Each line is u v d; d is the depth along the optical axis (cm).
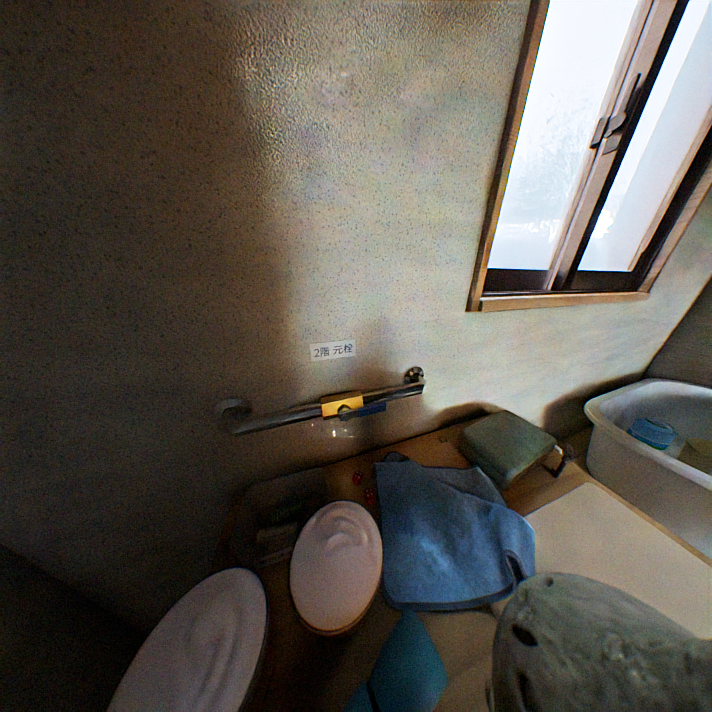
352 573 15.3
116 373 20.5
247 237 19.9
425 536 25.3
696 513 39.8
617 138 35.2
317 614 13.7
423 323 32.2
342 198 21.5
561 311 44.9
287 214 20.3
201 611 13.5
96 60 13.4
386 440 40.6
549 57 29.5
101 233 16.4
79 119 14.0
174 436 25.1
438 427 45.5
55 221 15.4
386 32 17.8
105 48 13.4
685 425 70.2
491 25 20.2
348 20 16.7
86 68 13.4
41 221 15.2
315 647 18.2
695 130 42.4
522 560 21.0
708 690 5.8
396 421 39.4
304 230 21.4
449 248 28.5
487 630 19.1
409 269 27.6
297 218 20.8
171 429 24.6
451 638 18.7
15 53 12.4
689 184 46.3
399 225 24.8
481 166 25.5
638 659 7.4
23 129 13.4
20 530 23.0
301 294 23.8
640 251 52.1
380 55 18.2
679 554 24.4
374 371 32.4
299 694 16.1
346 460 36.6
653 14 31.5
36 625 24.6
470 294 32.9
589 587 10.6
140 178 16.0
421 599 20.7
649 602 20.8
